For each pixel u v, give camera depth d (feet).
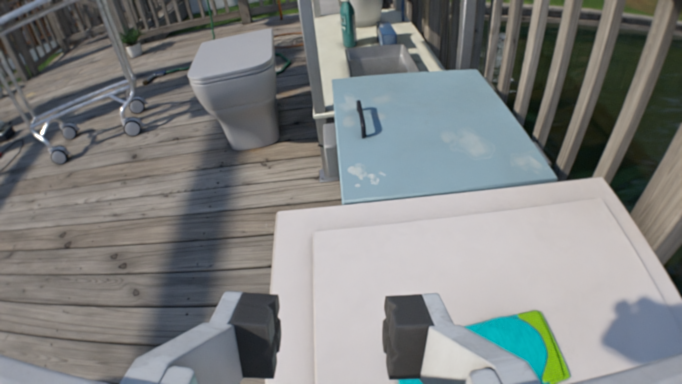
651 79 1.547
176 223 4.556
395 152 2.604
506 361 0.208
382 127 2.846
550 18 14.094
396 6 6.908
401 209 1.843
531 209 1.692
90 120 7.172
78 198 5.164
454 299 1.397
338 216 1.849
